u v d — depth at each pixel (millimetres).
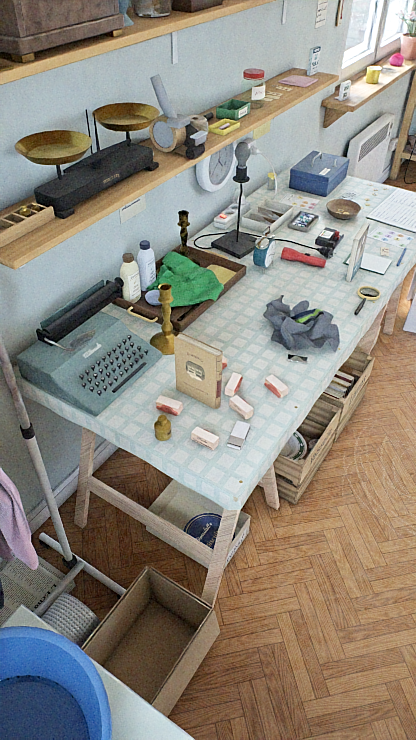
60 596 1672
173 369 1545
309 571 1889
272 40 2097
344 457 2256
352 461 2242
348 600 1815
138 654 1682
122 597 1597
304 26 2266
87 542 1965
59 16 1045
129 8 1421
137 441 1350
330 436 2202
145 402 1449
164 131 1576
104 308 1757
